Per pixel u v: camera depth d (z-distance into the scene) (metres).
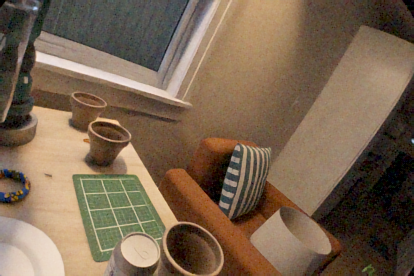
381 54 1.579
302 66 1.527
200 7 0.940
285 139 2.067
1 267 0.235
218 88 1.175
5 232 0.279
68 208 0.401
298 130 2.055
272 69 1.349
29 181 0.385
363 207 4.877
